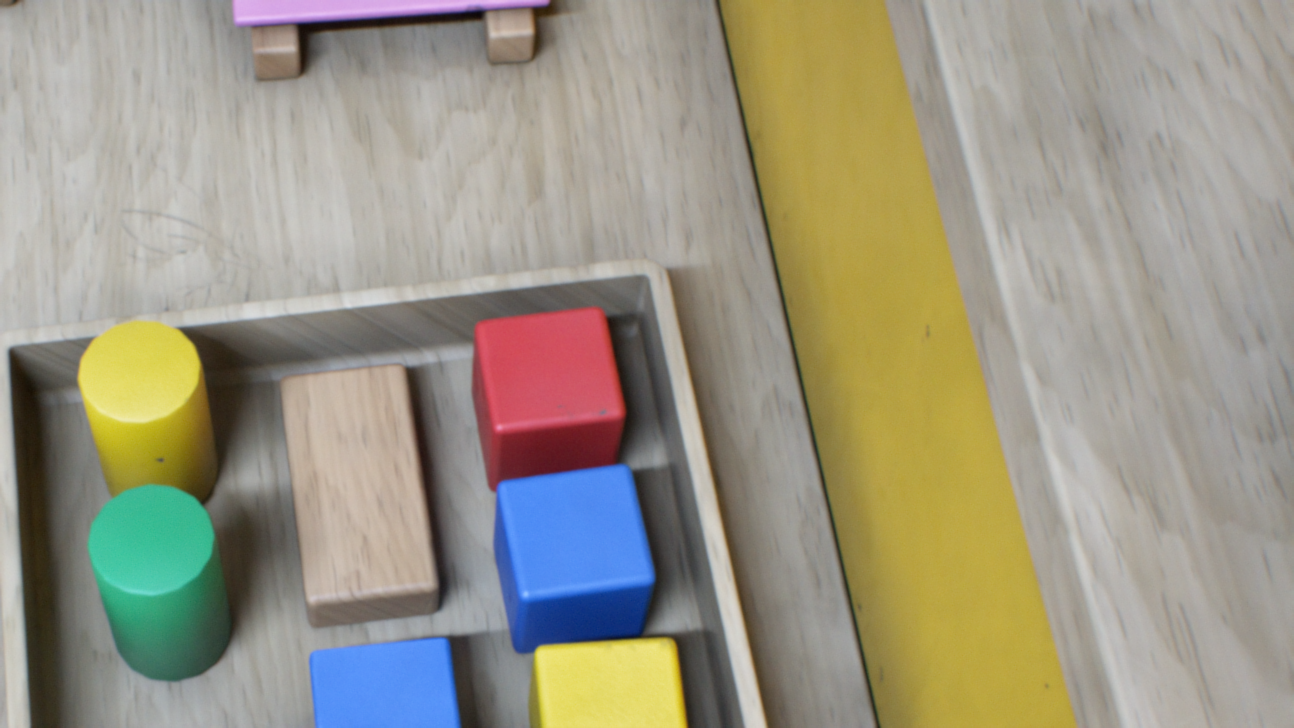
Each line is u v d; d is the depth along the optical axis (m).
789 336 0.689
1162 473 0.437
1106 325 0.452
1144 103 0.476
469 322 0.672
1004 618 0.507
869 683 0.662
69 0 0.755
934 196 0.529
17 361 0.662
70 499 0.664
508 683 0.634
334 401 0.654
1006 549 0.501
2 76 0.741
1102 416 0.443
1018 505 0.460
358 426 0.650
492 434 0.631
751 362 0.684
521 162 0.720
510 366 0.634
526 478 0.619
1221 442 0.439
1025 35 0.485
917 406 0.560
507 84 0.734
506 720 0.629
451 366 0.682
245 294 0.700
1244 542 0.429
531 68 0.737
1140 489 0.435
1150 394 0.445
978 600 0.525
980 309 0.472
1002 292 0.458
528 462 0.644
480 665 0.637
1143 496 0.434
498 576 0.649
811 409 0.672
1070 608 0.435
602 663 0.592
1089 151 0.471
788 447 0.671
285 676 0.637
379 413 0.652
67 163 0.725
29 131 0.731
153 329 0.619
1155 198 0.465
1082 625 0.430
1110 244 0.461
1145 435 0.440
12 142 0.729
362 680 0.592
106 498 0.664
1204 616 0.423
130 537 0.590
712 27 0.743
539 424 0.627
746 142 0.722
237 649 0.641
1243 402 0.443
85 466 0.669
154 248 0.709
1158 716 0.414
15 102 0.736
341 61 0.740
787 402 0.678
